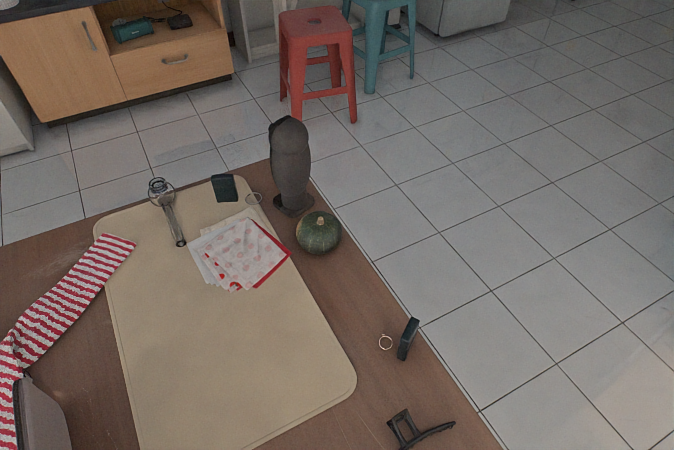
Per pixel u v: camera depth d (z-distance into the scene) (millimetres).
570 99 2292
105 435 520
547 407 1258
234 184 743
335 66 2240
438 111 2220
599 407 1257
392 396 550
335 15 1929
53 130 2123
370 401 546
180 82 2243
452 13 2562
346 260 690
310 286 658
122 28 2038
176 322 616
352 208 1776
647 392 1284
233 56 2591
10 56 1818
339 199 1810
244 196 780
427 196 1821
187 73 2228
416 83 2393
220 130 2118
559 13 2980
